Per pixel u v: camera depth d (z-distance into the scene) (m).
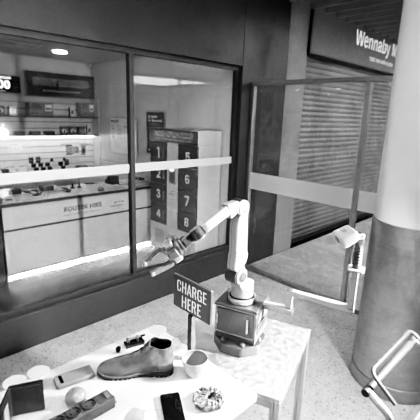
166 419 1.231
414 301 2.494
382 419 2.529
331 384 2.844
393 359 1.457
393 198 2.479
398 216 2.462
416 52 2.261
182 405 1.292
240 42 4.179
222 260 4.681
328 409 2.599
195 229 1.401
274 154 5.015
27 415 1.239
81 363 1.502
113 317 3.660
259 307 1.650
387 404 2.664
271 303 1.690
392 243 2.507
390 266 2.538
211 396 1.351
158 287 4.023
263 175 4.935
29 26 2.686
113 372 1.407
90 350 3.145
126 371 1.411
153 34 3.397
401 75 2.372
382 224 2.566
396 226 2.477
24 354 3.064
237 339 1.685
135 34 3.274
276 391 1.458
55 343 3.222
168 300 4.030
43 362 2.976
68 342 3.243
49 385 1.377
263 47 4.459
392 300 2.560
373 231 2.675
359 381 2.848
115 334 3.383
